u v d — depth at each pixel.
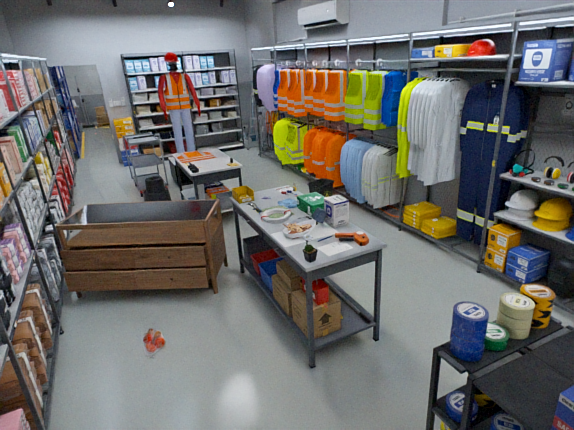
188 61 8.427
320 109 5.767
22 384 2.152
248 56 9.383
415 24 4.551
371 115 4.701
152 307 3.638
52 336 3.337
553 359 1.492
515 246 3.640
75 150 9.542
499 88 3.495
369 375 2.747
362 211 5.507
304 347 3.037
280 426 2.413
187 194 6.014
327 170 5.874
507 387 1.382
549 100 3.372
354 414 2.464
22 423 2.033
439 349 1.566
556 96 3.271
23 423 2.054
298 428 2.394
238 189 3.805
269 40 8.151
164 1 8.283
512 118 3.450
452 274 3.887
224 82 8.904
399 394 2.587
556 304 3.238
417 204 4.739
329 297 2.892
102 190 7.054
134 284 3.620
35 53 7.617
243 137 9.502
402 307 3.438
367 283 3.815
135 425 2.481
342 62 5.403
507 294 1.642
